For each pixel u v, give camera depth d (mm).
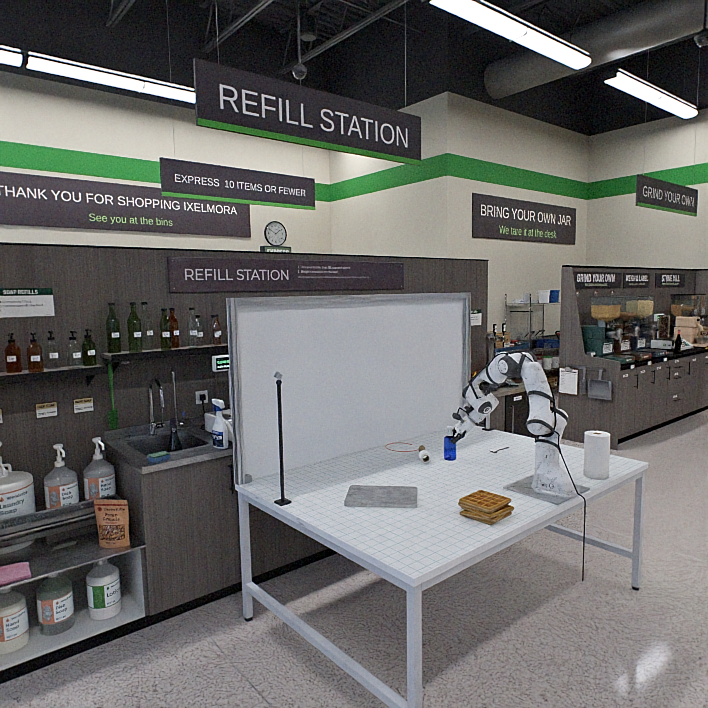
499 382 2954
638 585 3200
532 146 8755
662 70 8782
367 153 3921
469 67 7690
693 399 7282
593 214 9846
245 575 2933
